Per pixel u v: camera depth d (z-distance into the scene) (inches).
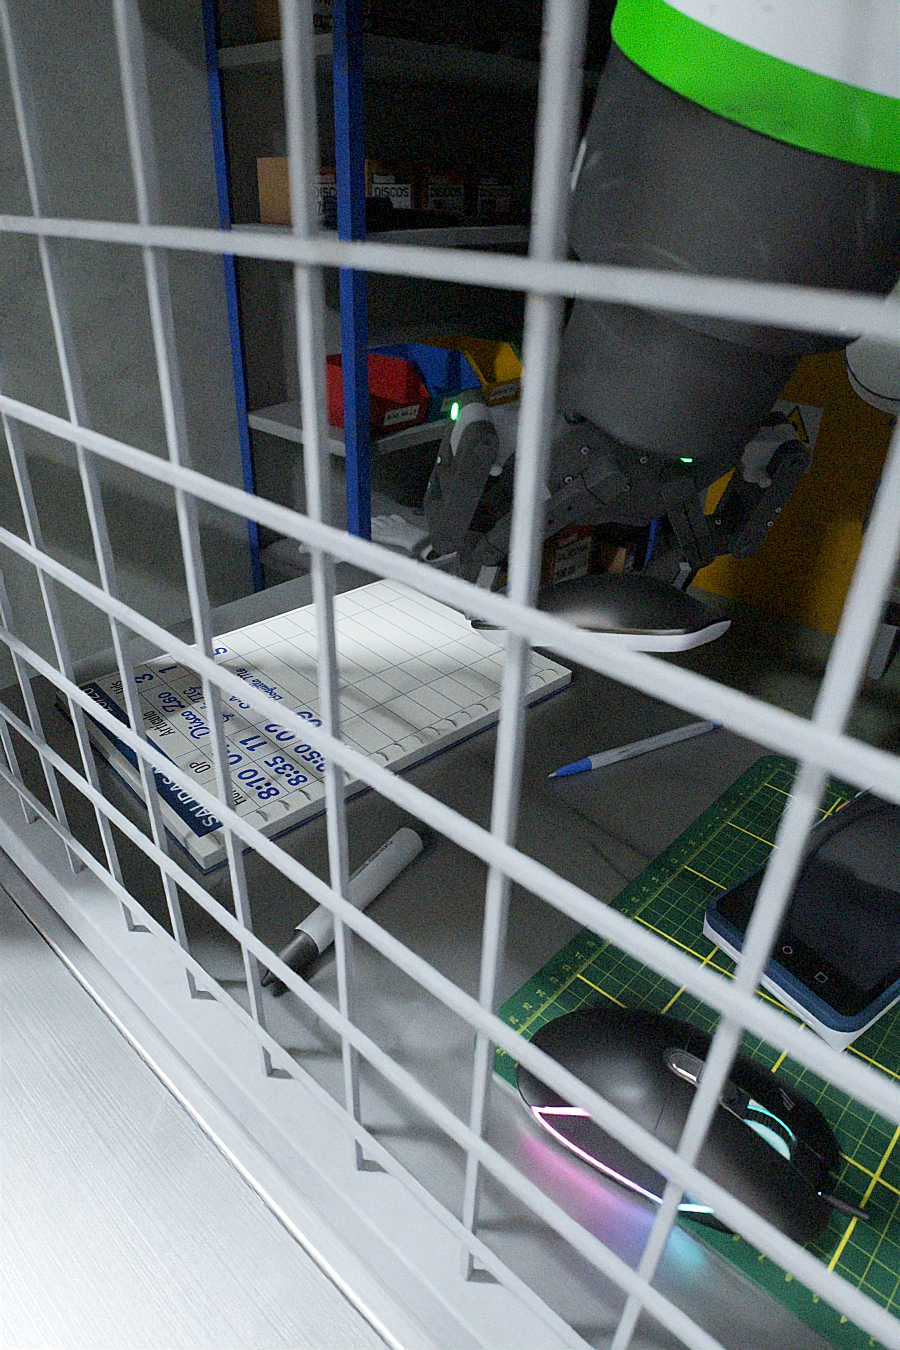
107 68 56.00
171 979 13.69
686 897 17.15
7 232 55.49
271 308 72.69
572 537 102.68
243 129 64.72
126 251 61.80
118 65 56.43
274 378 75.63
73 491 65.81
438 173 71.81
